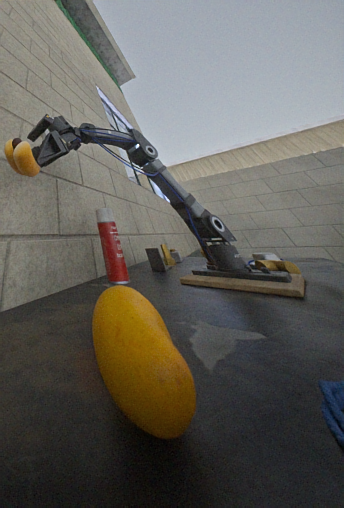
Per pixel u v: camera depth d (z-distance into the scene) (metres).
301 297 0.289
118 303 0.145
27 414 0.119
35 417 0.117
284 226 2.011
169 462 0.090
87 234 0.618
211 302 0.294
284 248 1.947
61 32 2.084
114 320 0.132
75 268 0.500
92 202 0.750
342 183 1.879
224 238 0.426
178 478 0.083
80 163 0.836
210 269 0.451
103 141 0.591
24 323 0.258
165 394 0.093
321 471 0.083
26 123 0.654
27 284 0.373
